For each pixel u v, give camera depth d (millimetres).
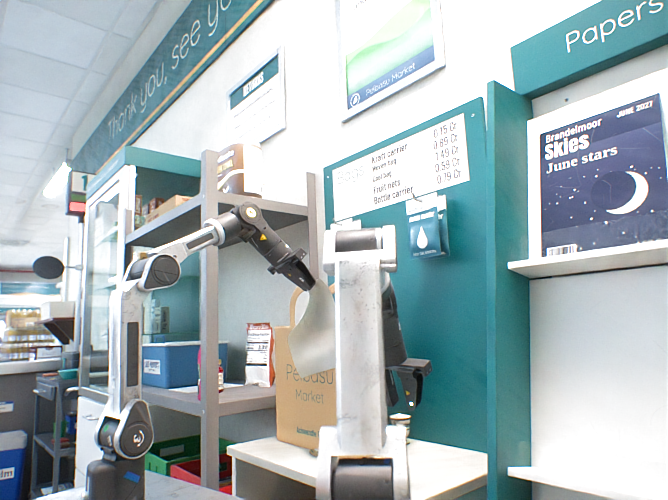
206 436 1241
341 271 549
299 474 971
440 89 1228
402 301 1257
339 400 502
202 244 940
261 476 1240
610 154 827
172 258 861
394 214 1302
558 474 741
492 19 1122
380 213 1344
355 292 537
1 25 3155
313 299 1123
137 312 818
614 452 717
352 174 1448
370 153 1393
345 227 1361
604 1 880
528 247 914
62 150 5276
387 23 1393
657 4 812
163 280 841
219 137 2225
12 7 2981
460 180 1141
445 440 1123
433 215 1114
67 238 4663
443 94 1219
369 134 1425
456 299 1127
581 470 745
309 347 1115
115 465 759
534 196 932
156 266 834
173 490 880
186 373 1724
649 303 733
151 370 1792
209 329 1290
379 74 1405
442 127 1194
